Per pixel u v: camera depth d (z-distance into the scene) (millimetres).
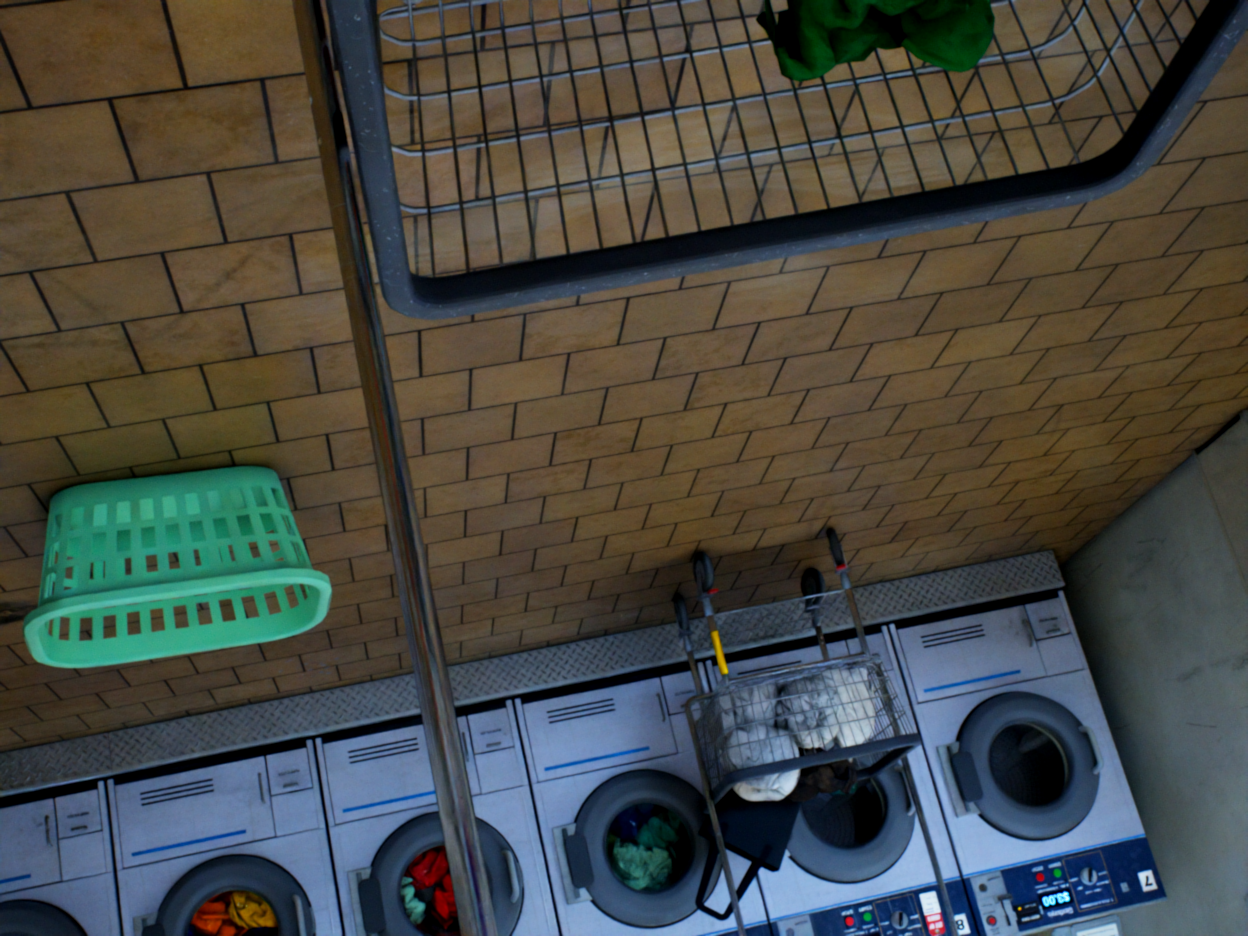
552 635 5112
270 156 2230
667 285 2899
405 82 2138
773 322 3163
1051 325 3519
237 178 2263
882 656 5344
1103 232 3110
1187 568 4932
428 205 1363
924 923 5021
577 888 4927
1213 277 3465
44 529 3326
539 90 2225
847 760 4917
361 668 4966
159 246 2387
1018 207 1390
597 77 2227
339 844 4947
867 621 5364
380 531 3807
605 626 5156
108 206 2257
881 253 2974
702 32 2182
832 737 4398
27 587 3628
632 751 5143
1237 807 4880
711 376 3356
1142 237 3176
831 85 1421
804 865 5028
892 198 1382
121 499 3139
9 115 2016
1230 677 4793
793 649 5330
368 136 1065
